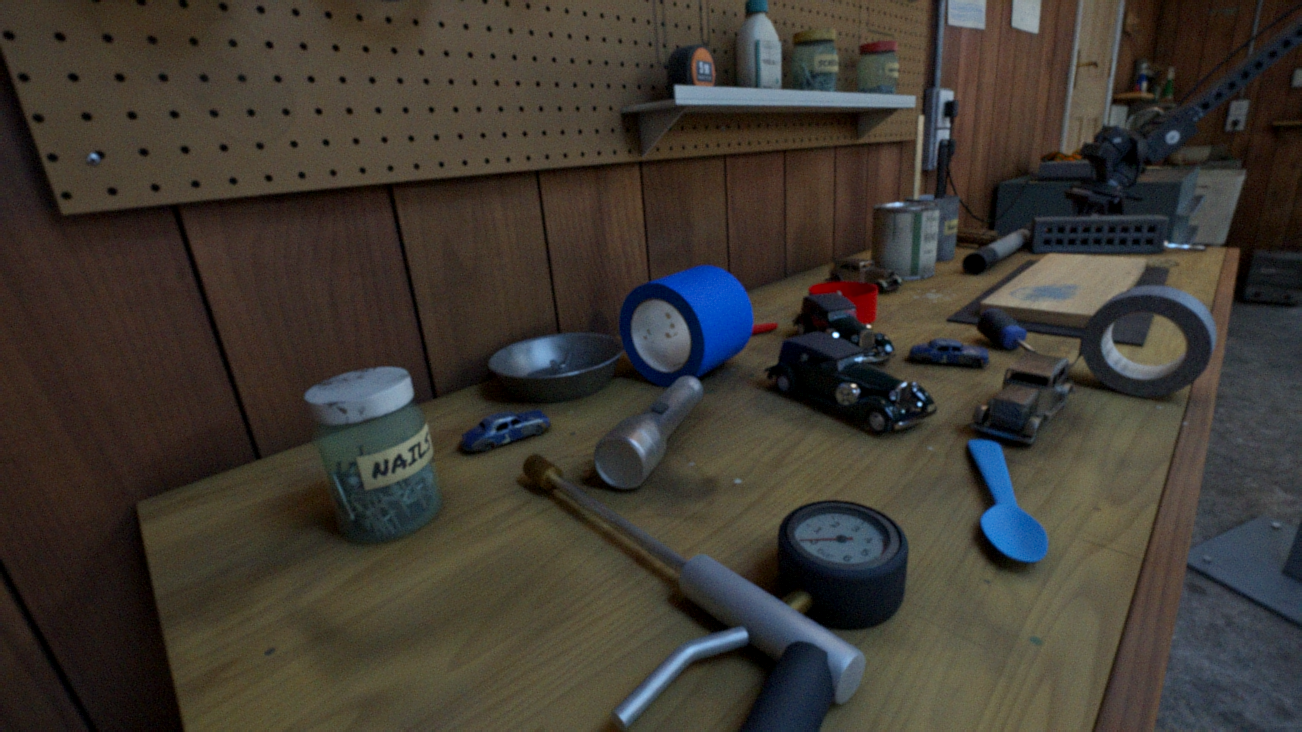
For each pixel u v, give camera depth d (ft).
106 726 1.567
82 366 1.409
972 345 2.196
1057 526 1.160
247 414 1.688
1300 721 3.577
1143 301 1.599
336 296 1.803
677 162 2.747
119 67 1.297
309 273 1.737
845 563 0.940
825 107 2.953
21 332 1.320
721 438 1.636
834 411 1.745
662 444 1.446
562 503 1.382
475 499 1.427
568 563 1.172
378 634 1.022
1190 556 5.026
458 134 1.894
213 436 1.636
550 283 2.364
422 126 1.808
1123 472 1.320
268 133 1.527
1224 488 5.973
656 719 0.828
